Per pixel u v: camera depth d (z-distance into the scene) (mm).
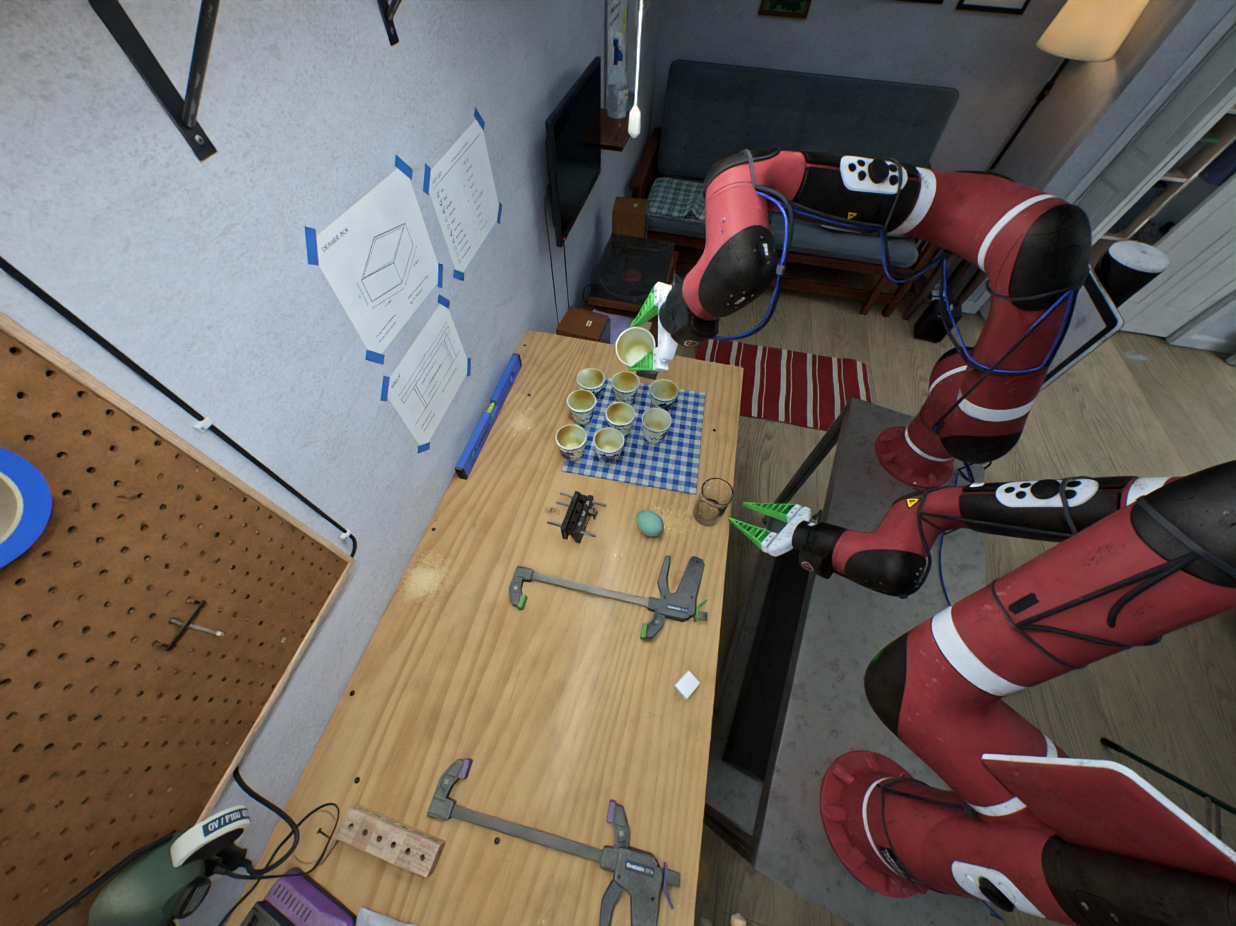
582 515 1029
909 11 2365
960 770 533
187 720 537
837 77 2495
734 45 2632
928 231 657
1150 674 1724
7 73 321
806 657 922
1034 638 446
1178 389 2590
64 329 377
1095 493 535
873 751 833
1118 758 1568
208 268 479
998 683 485
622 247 2140
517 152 1147
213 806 628
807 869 739
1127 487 515
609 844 756
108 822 472
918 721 553
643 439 1232
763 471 2206
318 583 713
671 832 766
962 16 2337
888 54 2517
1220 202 2220
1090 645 419
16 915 409
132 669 464
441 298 935
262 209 523
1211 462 2301
